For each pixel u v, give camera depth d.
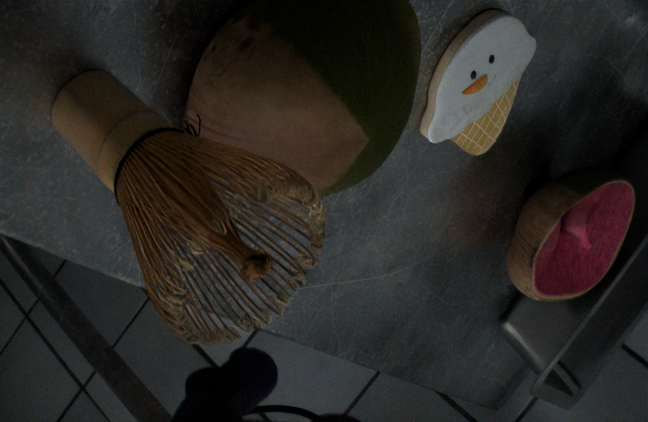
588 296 0.699
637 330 0.873
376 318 0.585
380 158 0.378
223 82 0.338
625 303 0.813
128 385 1.035
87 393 1.155
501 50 0.488
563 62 0.569
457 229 0.594
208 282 0.441
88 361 1.078
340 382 1.001
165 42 0.339
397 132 0.374
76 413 1.152
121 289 1.175
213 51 0.343
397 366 0.652
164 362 1.113
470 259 0.635
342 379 1.001
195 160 0.301
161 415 1.009
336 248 0.504
